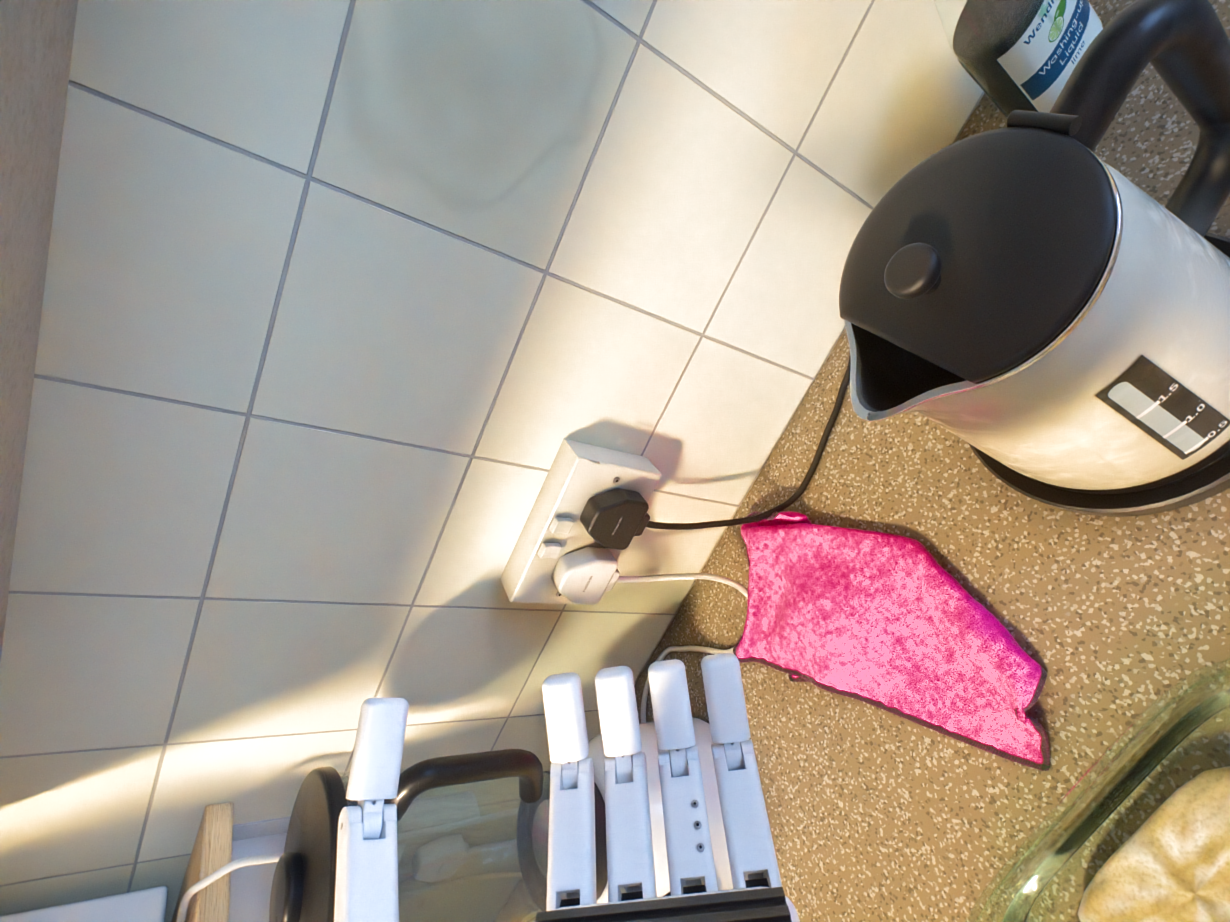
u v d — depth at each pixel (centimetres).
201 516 40.7
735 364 54.3
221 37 29.4
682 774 22.1
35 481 35.5
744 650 58.6
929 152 51.6
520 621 59.2
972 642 43.1
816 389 59.3
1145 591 37.1
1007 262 25.2
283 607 47.0
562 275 43.0
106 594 40.6
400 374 41.6
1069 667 39.5
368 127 33.8
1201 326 27.3
